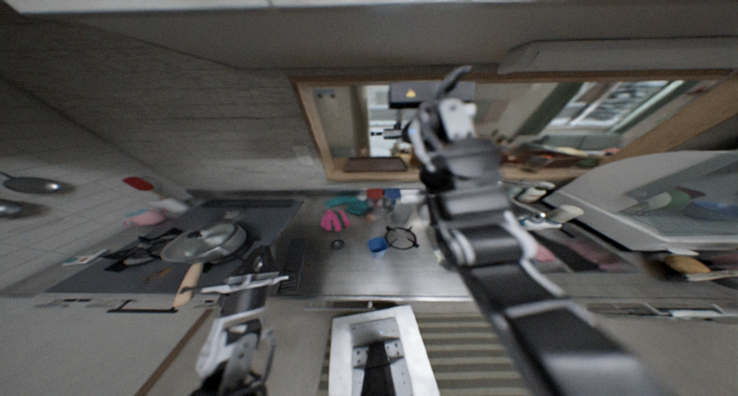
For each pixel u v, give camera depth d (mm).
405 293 399
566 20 191
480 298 137
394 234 583
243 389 175
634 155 675
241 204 757
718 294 388
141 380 669
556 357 89
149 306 694
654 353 771
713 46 252
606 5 157
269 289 412
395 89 187
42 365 471
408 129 224
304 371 732
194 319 866
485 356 766
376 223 639
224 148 610
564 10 170
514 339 109
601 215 561
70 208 515
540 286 131
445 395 665
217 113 499
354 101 2522
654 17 187
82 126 537
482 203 146
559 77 412
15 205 420
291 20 183
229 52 285
